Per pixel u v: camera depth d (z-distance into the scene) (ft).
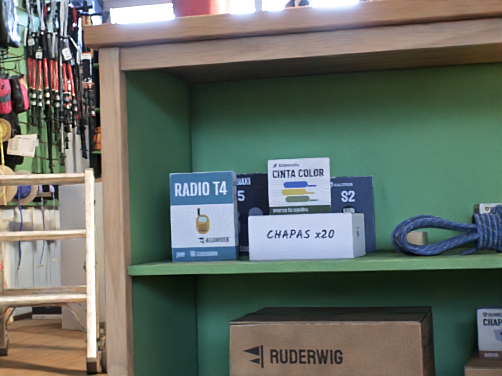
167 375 6.497
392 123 7.014
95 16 20.571
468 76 6.902
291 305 7.123
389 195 6.993
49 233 11.769
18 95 16.501
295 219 5.859
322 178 6.028
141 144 6.185
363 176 6.645
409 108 6.990
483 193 6.836
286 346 5.777
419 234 6.325
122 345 5.640
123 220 5.687
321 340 5.717
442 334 6.853
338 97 7.119
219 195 6.036
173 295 6.722
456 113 6.909
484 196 6.833
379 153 7.025
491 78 6.863
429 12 5.236
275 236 5.894
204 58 5.638
